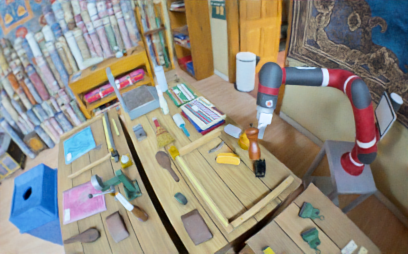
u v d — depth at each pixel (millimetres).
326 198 721
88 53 2254
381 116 679
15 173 1960
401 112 868
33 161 2156
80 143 1238
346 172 946
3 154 1638
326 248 546
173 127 1260
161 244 714
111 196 860
